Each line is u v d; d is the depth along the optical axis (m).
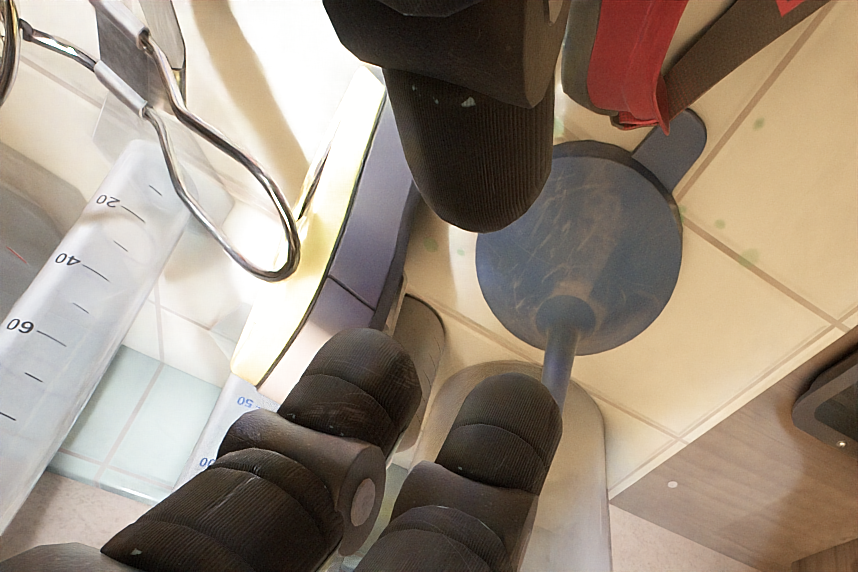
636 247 0.264
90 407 0.394
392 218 0.218
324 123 0.266
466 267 0.311
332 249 0.199
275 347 0.205
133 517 0.395
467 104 0.079
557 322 0.269
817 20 0.215
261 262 0.333
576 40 0.174
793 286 0.294
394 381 0.110
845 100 0.232
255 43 0.247
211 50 0.253
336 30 0.075
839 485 0.508
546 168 0.098
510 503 0.094
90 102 0.281
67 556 0.072
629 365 0.349
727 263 0.288
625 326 0.296
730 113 0.239
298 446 0.097
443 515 0.087
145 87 0.180
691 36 0.222
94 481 0.382
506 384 0.106
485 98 0.078
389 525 0.091
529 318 0.285
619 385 0.364
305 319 0.195
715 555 0.648
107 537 0.384
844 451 0.432
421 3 0.064
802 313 0.306
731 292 0.301
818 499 0.529
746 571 0.662
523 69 0.071
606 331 0.289
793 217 0.267
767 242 0.278
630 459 0.425
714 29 0.209
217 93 0.266
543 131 0.088
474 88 0.077
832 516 0.548
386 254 0.209
